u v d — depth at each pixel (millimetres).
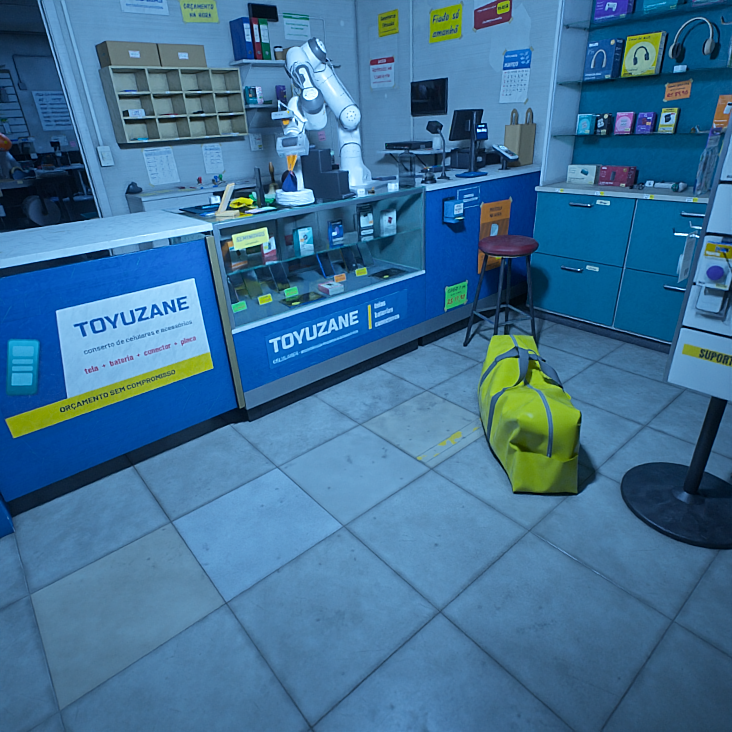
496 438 1902
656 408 2268
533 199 3209
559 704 1160
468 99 3522
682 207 2414
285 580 1516
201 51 3207
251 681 1245
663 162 2712
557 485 1760
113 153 3257
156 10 3158
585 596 1414
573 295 3011
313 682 1235
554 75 2707
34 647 1358
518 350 2004
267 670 1268
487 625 1349
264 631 1367
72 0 2877
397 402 2433
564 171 3076
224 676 1260
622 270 2744
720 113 2351
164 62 3102
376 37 3977
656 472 1831
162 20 3199
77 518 1809
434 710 1163
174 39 3277
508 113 3325
